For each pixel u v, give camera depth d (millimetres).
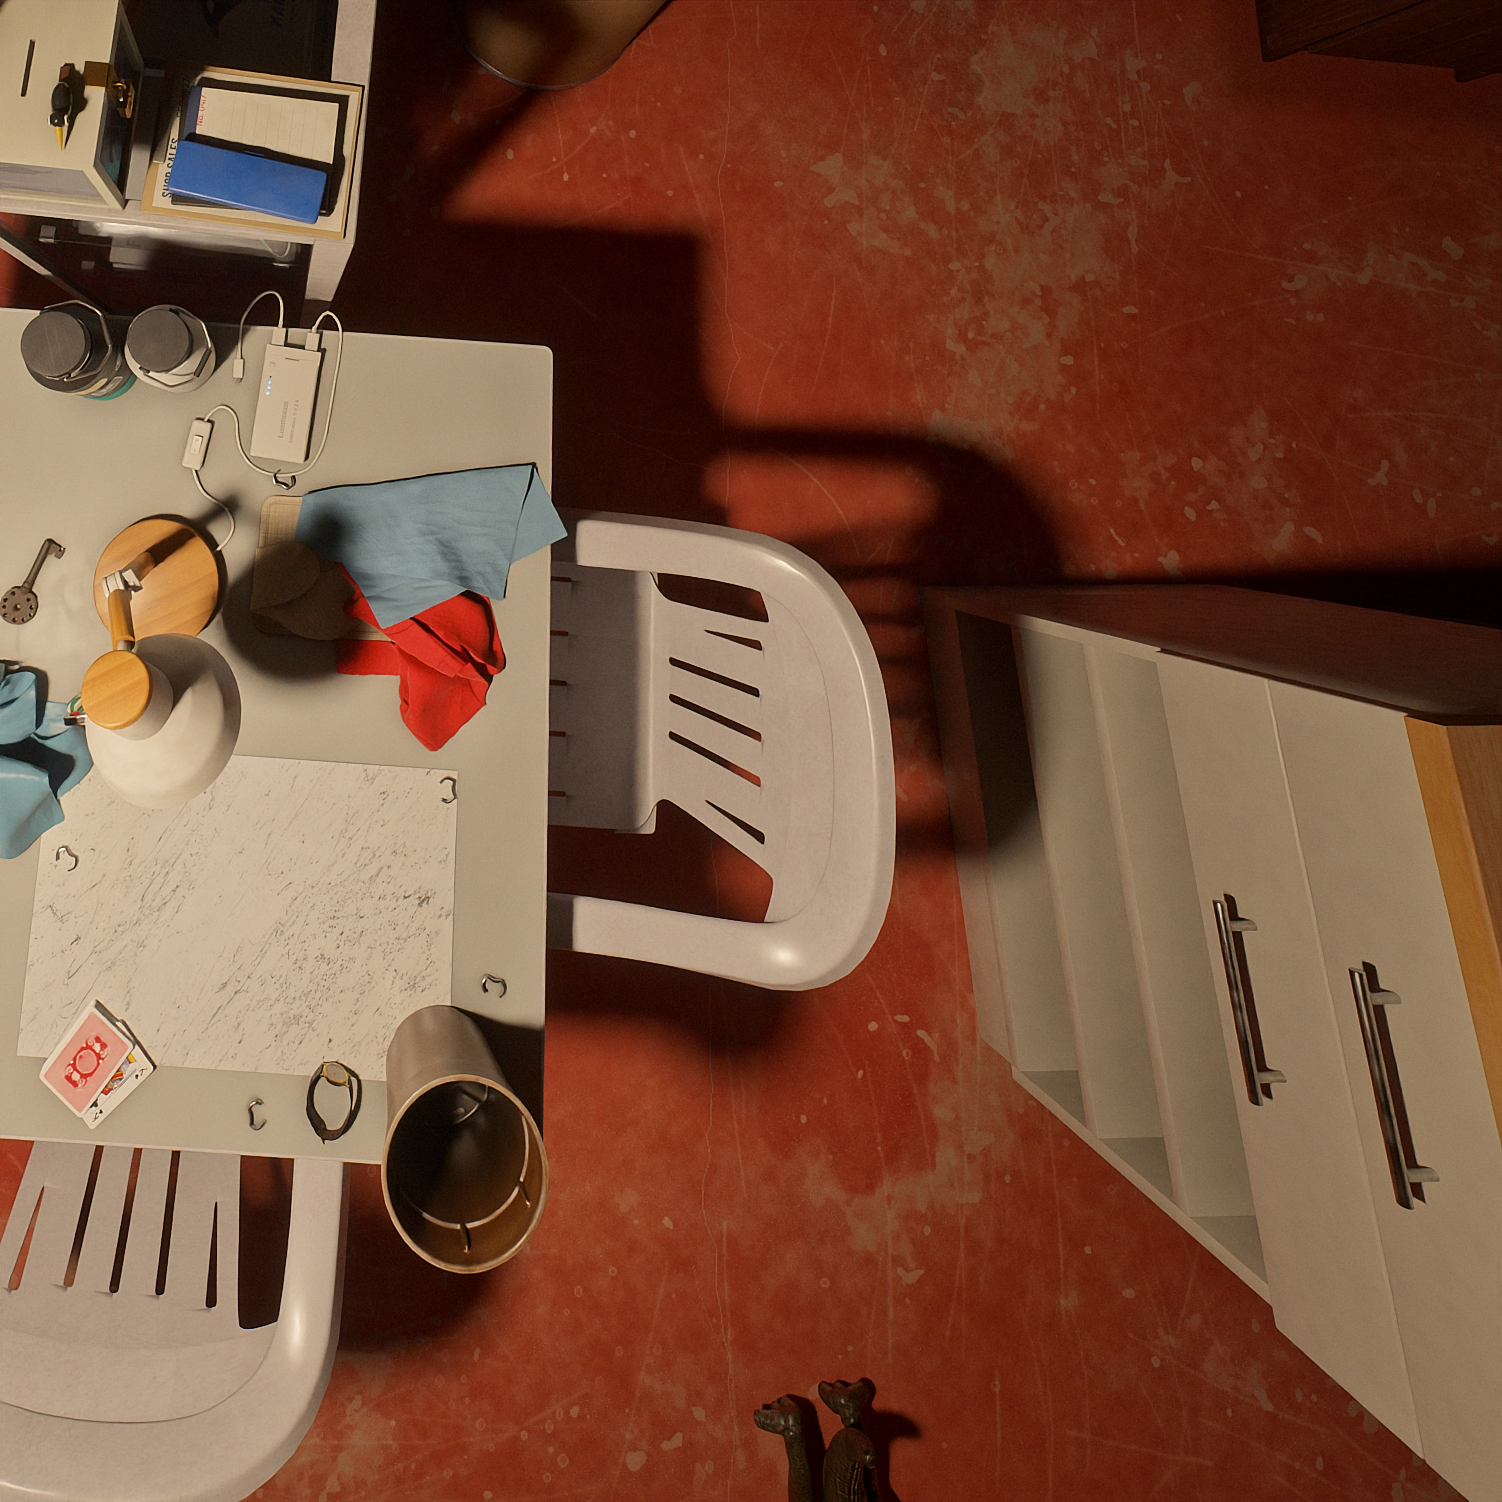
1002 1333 1638
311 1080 1075
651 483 1926
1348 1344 1084
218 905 1119
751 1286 1648
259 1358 1053
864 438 1950
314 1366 1039
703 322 1995
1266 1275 1212
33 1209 1204
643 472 1930
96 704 796
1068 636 1500
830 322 1999
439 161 2061
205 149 944
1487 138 2103
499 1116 1041
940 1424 1610
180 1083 1083
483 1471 1590
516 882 1129
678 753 1407
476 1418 1605
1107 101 2109
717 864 1783
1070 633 1496
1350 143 2096
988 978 1707
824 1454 1600
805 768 1189
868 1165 1687
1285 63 2134
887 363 1982
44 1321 1090
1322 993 1111
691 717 1394
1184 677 1280
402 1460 1592
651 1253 1656
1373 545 1918
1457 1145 983
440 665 1144
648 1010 1732
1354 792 1077
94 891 1121
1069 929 1506
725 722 1834
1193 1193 1308
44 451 1225
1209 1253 1665
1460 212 2066
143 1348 1074
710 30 2132
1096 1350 1634
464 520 1211
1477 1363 967
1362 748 1069
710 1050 1720
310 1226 1104
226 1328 1089
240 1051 1089
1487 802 968
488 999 1104
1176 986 1360
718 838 1792
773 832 1212
